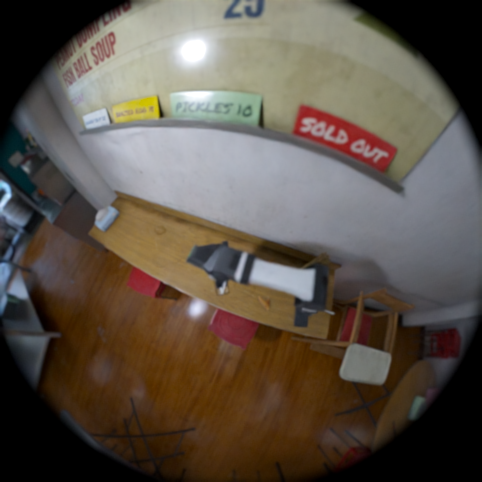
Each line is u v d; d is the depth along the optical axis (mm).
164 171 555
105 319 1101
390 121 148
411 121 120
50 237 1504
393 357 895
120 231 794
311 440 542
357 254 557
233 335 800
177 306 1269
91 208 1108
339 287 972
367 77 112
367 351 508
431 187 185
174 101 265
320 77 153
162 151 458
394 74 80
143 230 804
